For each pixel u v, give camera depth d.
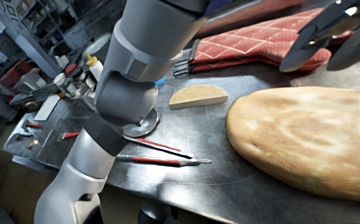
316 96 0.232
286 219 0.202
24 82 1.363
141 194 0.332
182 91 0.401
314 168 0.185
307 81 0.278
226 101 0.339
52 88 1.099
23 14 3.193
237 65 0.381
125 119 0.151
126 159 0.388
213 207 0.251
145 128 0.420
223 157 0.284
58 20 3.470
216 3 0.066
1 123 5.124
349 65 0.171
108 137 0.149
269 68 0.331
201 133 0.333
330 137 0.196
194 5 0.066
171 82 0.481
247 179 0.247
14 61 5.396
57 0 3.072
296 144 0.207
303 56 0.173
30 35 0.816
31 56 0.904
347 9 0.137
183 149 0.335
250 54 0.342
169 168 0.329
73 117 0.667
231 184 0.255
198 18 0.073
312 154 0.193
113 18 2.404
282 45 0.303
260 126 0.248
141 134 0.405
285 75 0.305
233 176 0.259
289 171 0.198
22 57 5.025
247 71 0.356
